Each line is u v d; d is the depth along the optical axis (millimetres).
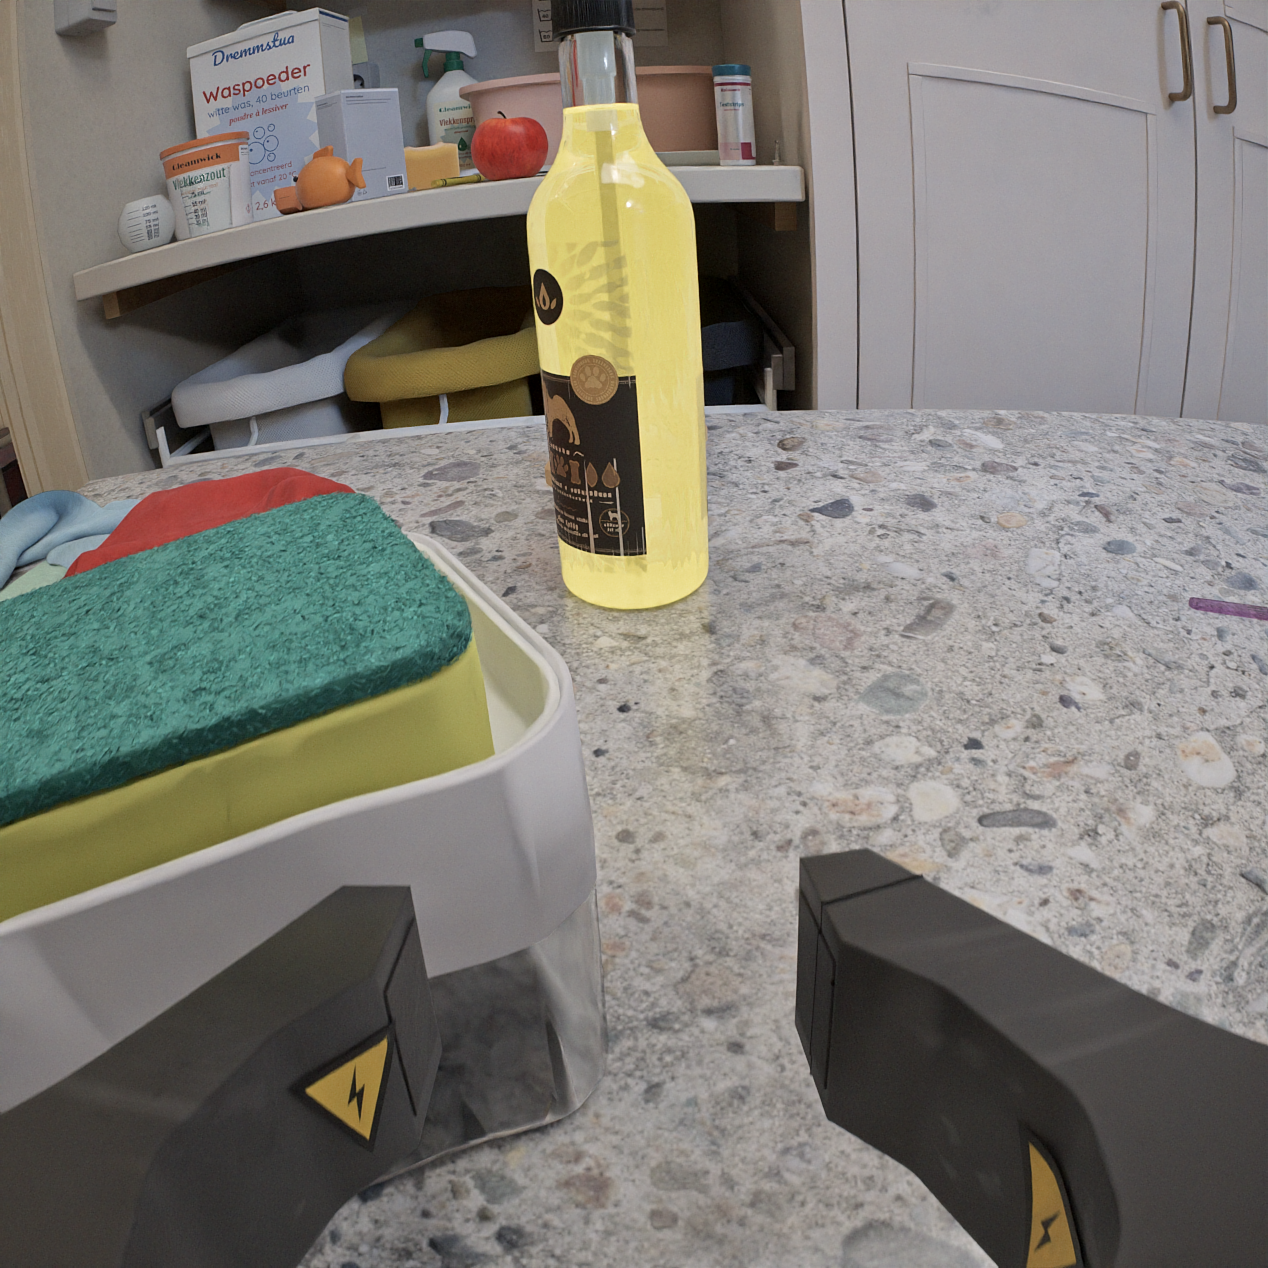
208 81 848
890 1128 74
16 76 561
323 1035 73
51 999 90
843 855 97
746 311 900
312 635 114
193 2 854
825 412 574
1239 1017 151
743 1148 155
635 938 210
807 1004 93
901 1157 73
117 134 757
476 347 809
